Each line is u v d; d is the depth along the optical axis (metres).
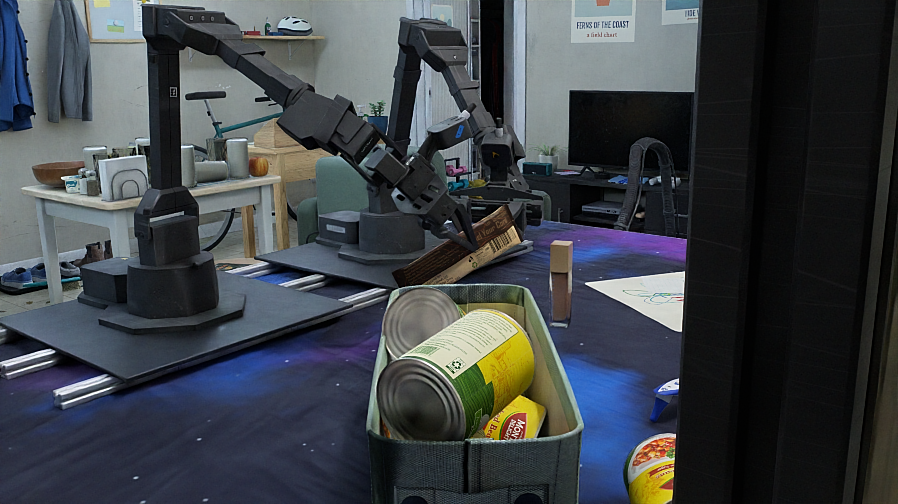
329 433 0.882
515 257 1.643
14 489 0.773
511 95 7.579
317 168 3.227
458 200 1.235
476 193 1.273
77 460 0.828
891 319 0.168
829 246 0.172
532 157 5.039
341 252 1.554
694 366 0.197
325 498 0.751
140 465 0.817
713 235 0.187
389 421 0.588
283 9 5.777
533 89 4.941
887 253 0.188
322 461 0.821
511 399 0.606
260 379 1.034
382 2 5.541
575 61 4.731
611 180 4.310
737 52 0.176
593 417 0.912
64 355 1.099
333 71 5.952
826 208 0.171
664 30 4.369
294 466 0.811
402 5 5.439
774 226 0.187
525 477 0.558
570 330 1.202
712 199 0.186
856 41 0.161
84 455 0.839
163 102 1.139
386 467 0.560
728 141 0.181
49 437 0.880
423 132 5.621
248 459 0.827
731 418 0.193
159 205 1.161
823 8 0.164
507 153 1.242
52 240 2.882
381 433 0.667
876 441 0.173
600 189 4.791
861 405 0.183
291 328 1.208
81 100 4.571
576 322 1.237
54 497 0.758
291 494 0.759
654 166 4.360
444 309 0.756
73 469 0.810
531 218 1.243
